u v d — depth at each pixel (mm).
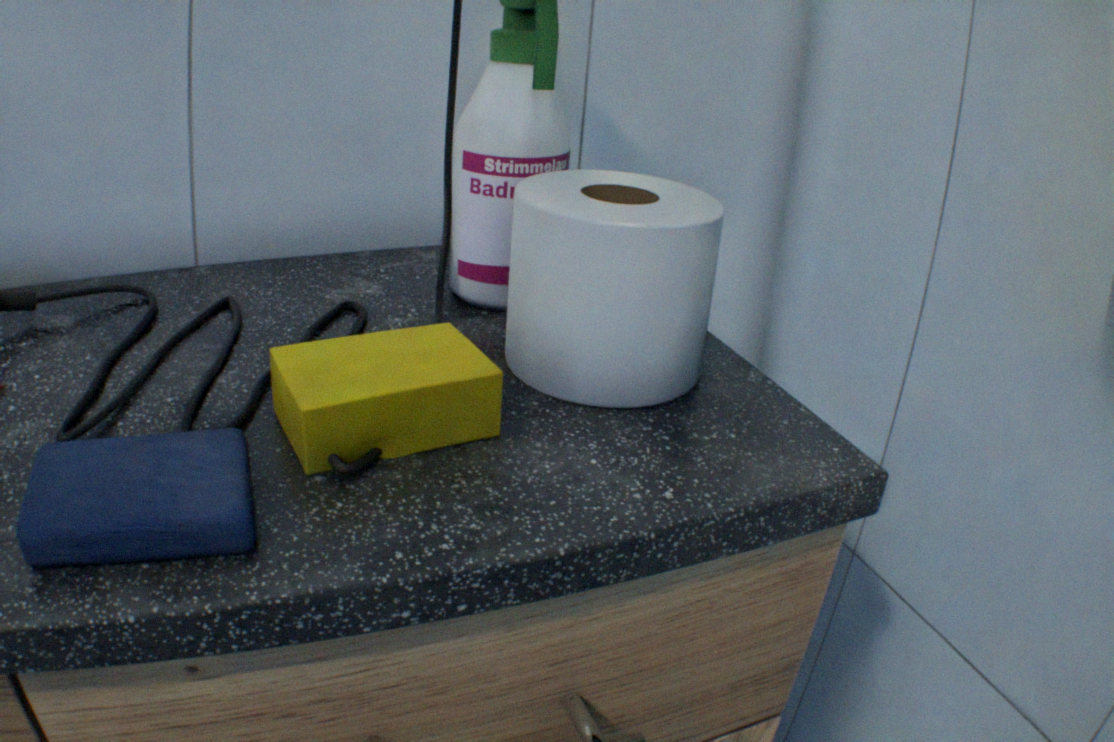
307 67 561
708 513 362
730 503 370
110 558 287
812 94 717
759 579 408
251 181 580
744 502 371
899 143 628
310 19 547
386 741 357
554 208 412
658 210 425
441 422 387
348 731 346
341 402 357
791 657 454
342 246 629
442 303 534
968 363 588
